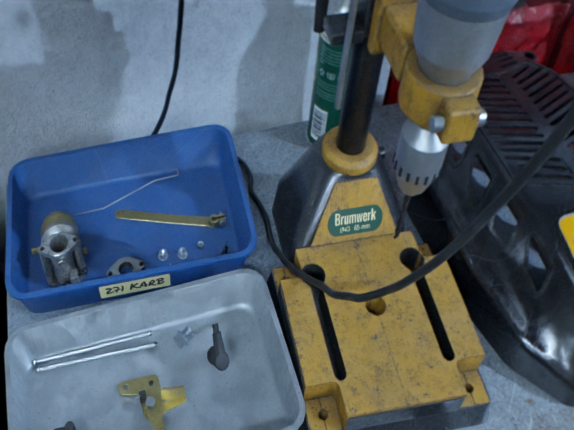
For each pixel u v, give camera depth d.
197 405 0.650
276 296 0.687
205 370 0.669
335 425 0.605
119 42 0.737
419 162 0.480
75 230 0.724
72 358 0.688
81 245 0.767
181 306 0.689
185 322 0.701
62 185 0.809
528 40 0.851
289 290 0.658
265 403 0.646
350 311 0.640
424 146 0.471
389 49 0.479
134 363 0.680
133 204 0.795
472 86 0.425
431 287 0.649
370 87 0.590
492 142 0.648
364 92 0.593
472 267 0.650
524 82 0.694
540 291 0.605
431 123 0.429
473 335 0.617
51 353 0.689
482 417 0.614
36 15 0.692
